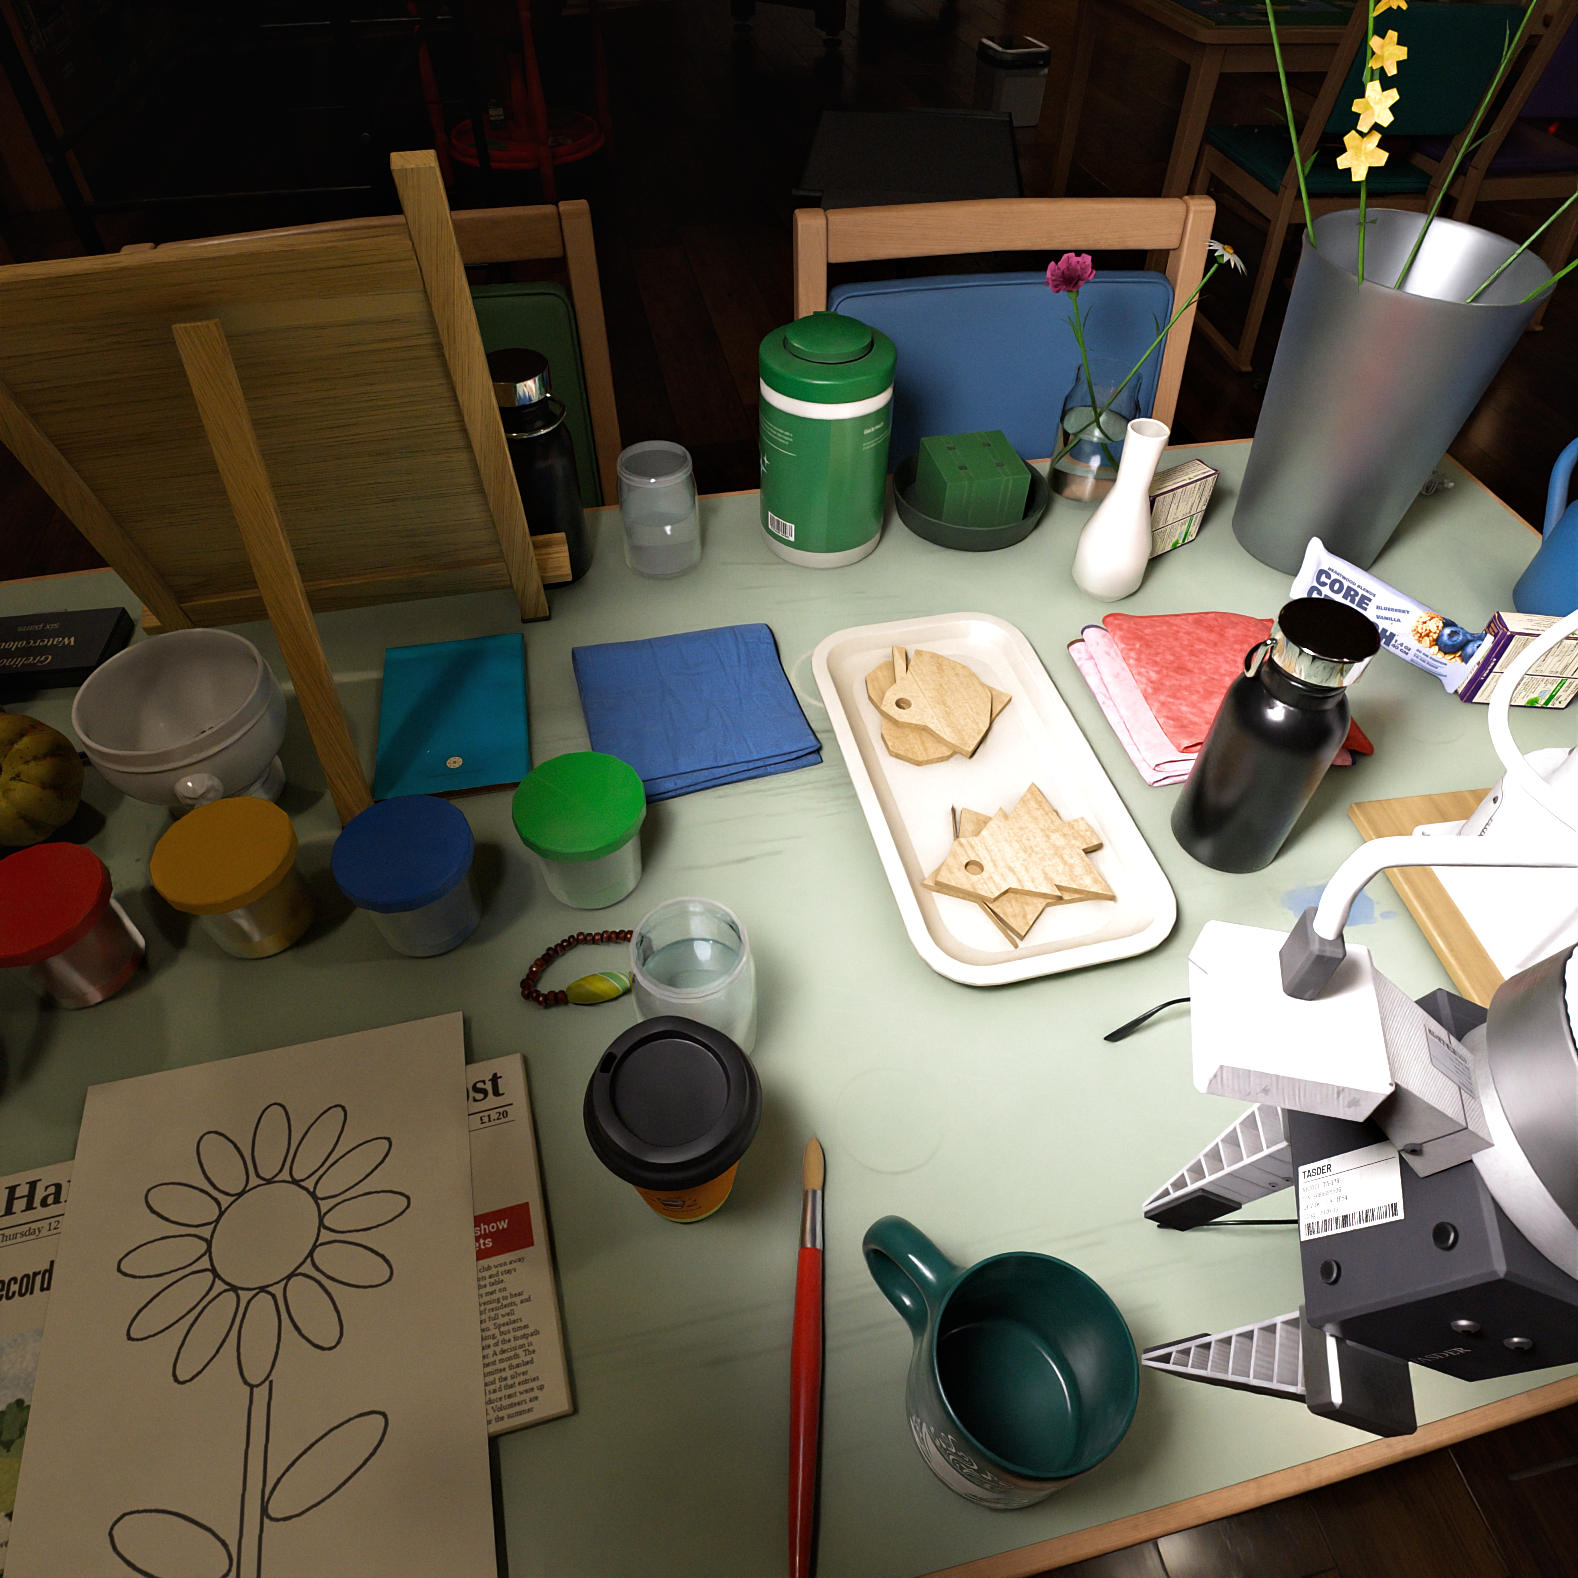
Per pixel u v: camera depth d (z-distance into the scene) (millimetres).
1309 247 742
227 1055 583
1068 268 790
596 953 633
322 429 619
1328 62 2441
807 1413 457
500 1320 485
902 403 1094
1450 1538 1025
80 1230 507
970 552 913
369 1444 449
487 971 623
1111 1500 447
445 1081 565
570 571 814
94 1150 535
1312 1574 1006
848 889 668
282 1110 552
